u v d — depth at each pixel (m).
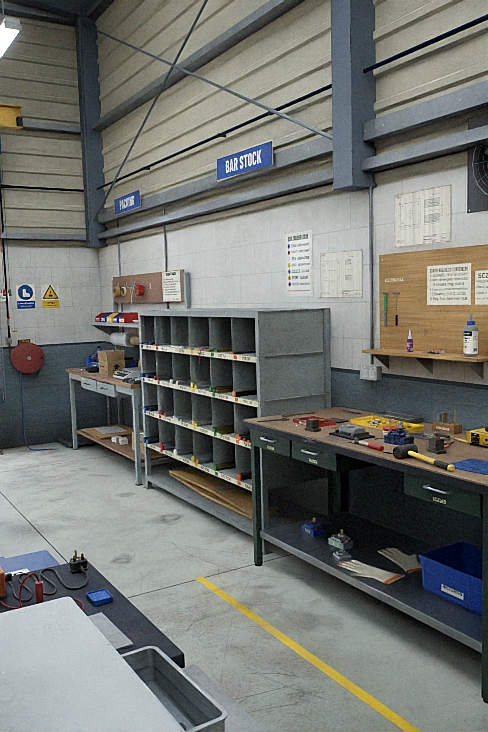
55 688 0.604
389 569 3.525
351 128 3.957
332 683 2.899
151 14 6.456
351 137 3.962
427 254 3.720
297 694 2.826
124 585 3.956
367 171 4.039
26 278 7.757
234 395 4.490
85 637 0.695
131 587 3.926
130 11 6.856
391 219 3.963
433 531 3.878
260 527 4.162
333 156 4.111
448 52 3.553
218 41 5.268
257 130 5.121
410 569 3.498
